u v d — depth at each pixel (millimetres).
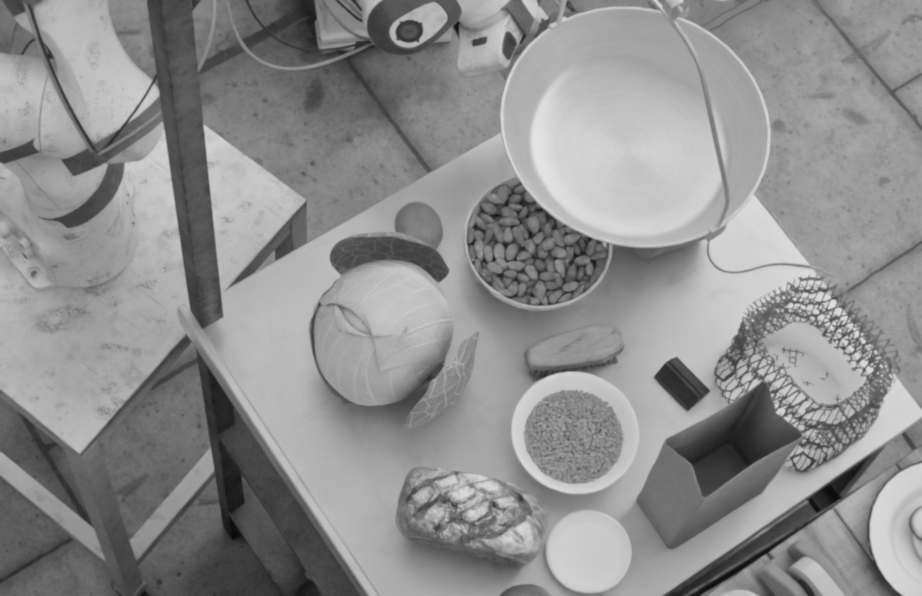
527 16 2241
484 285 2279
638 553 2221
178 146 1849
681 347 2330
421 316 2146
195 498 2905
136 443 3124
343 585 2529
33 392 2333
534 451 2225
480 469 2251
